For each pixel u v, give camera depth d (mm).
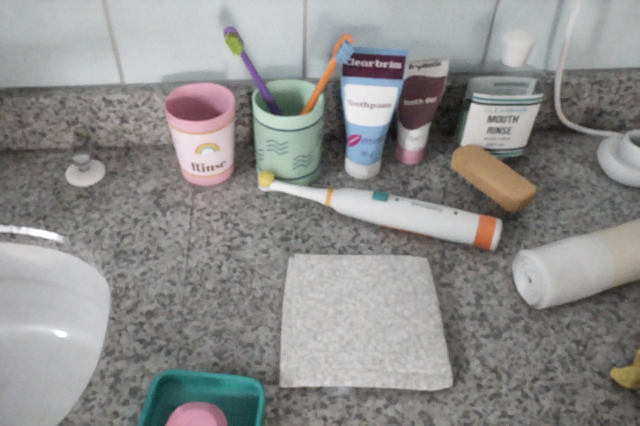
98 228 587
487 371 472
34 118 648
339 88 647
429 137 697
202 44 622
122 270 547
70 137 669
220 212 604
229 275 543
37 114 644
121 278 540
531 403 452
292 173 611
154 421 433
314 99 575
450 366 475
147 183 636
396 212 565
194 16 600
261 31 616
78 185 631
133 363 476
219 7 595
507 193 576
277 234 581
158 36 612
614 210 608
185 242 573
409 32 628
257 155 621
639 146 651
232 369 473
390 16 613
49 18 592
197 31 611
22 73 632
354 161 627
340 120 676
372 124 596
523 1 611
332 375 457
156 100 641
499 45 646
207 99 626
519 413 446
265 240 575
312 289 514
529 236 580
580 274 489
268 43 626
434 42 638
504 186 582
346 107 596
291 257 546
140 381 465
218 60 636
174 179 641
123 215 600
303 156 599
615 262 499
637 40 653
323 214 602
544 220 597
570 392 459
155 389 441
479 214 603
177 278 541
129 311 514
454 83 654
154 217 598
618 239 508
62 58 623
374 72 568
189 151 595
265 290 531
